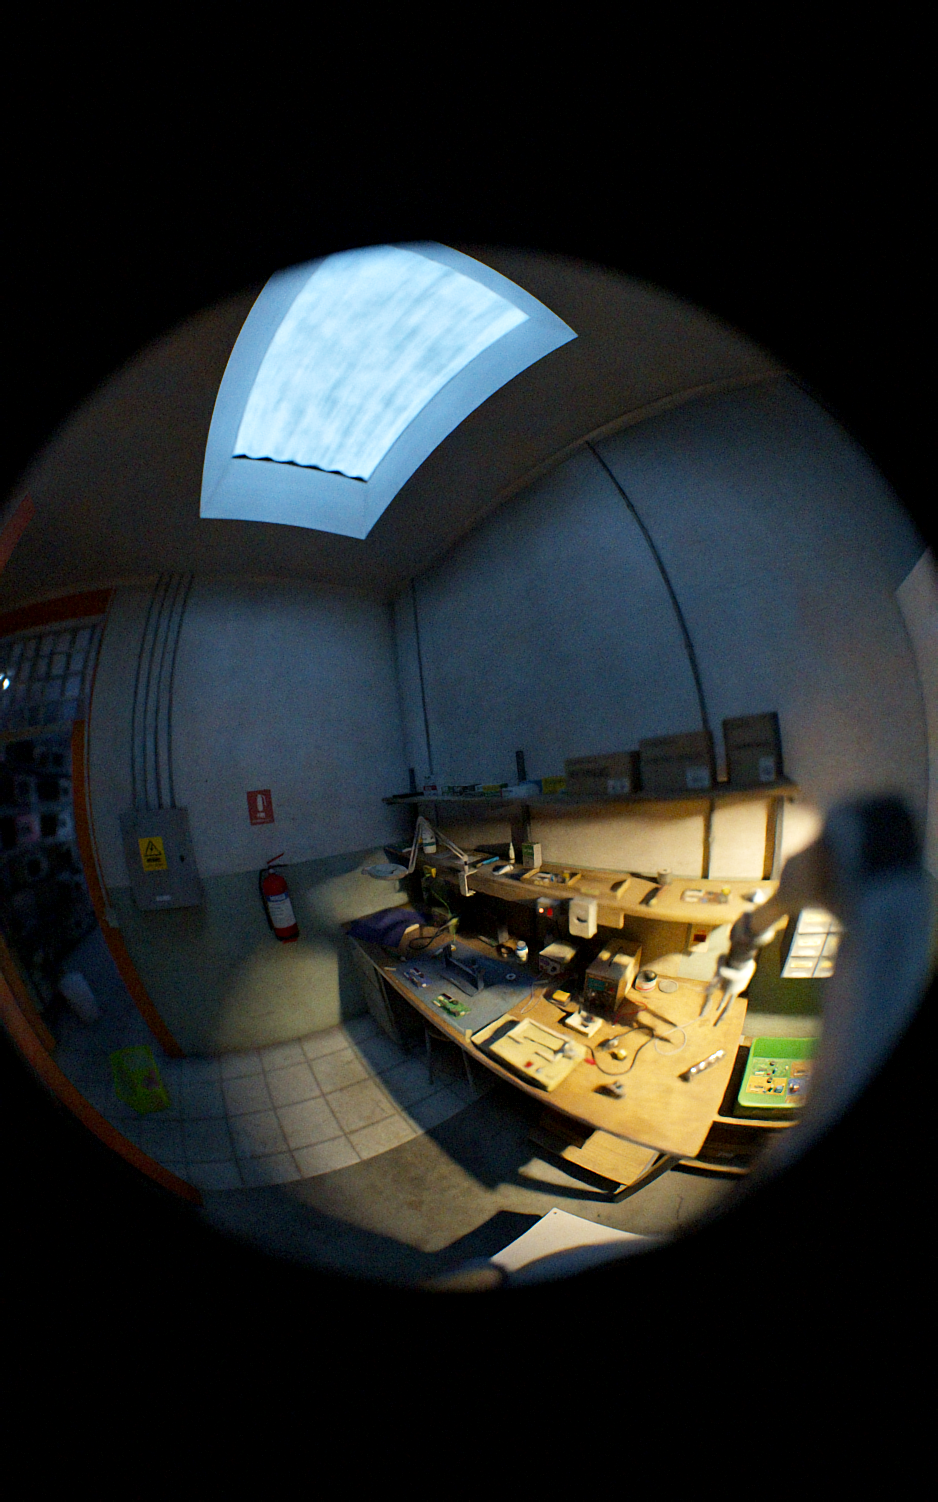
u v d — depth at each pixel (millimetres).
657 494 623
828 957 69
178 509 664
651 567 746
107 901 773
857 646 234
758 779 461
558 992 846
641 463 608
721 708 660
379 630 2070
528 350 321
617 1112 307
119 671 929
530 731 1271
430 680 1825
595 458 744
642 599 805
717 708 671
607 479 748
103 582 721
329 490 1261
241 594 1423
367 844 1893
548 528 1032
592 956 1038
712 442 338
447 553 1589
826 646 332
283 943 1310
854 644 242
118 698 937
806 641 388
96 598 720
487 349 429
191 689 1252
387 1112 811
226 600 1361
